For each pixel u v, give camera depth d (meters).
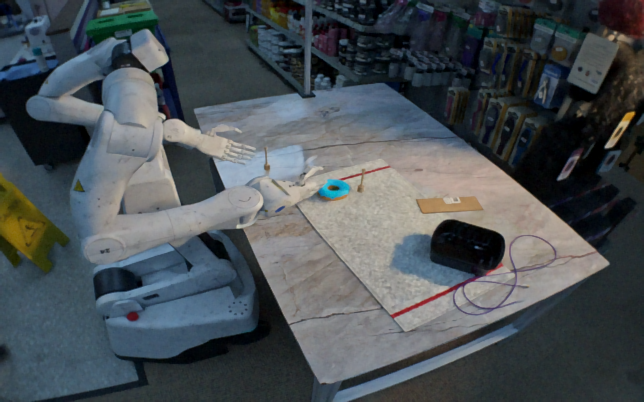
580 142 1.312
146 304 1.286
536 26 1.242
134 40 0.712
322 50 2.688
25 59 2.262
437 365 1.270
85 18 2.407
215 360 1.468
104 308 1.211
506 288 0.931
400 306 0.887
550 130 1.292
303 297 0.908
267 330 1.479
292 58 3.143
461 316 0.867
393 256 1.011
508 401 1.321
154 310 1.264
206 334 1.295
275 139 1.442
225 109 1.622
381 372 1.449
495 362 1.470
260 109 1.625
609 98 1.057
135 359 1.370
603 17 0.886
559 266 0.986
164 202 0.962
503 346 1.531
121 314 1.232
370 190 1.220
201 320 1.247
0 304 1.572
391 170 1.305
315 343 0.810
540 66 1.449
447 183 1.265
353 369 0.761
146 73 0.716
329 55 2.616
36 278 1.723
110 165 0.605
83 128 2.376
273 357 1.494
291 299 0.902
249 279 1.456
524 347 1.521
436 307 0.885
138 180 0.880
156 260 1.373
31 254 1.655
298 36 3.002
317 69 3.190
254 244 1.036
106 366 1.397
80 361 1.399
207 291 1.425
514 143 1.601
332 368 0.762
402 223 1.109
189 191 2.298
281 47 3.317
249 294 1.349
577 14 1.307
